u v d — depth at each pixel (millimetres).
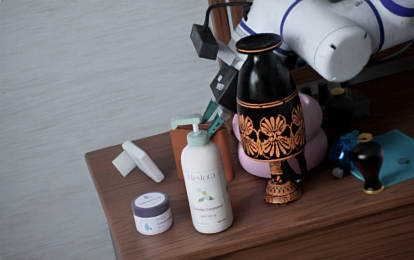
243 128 1916
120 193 2109
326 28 1872
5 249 2348
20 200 2317
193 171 1876
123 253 1916
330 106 2106
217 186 1890
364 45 1887
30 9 2181
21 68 2219
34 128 2269
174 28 2262
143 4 2230
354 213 1930
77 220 2362
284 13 1939
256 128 1895
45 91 2247
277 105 1878
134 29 2244
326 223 1924
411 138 2111
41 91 2245
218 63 2310
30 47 2208
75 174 2324
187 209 2014
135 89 2289
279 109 1881
